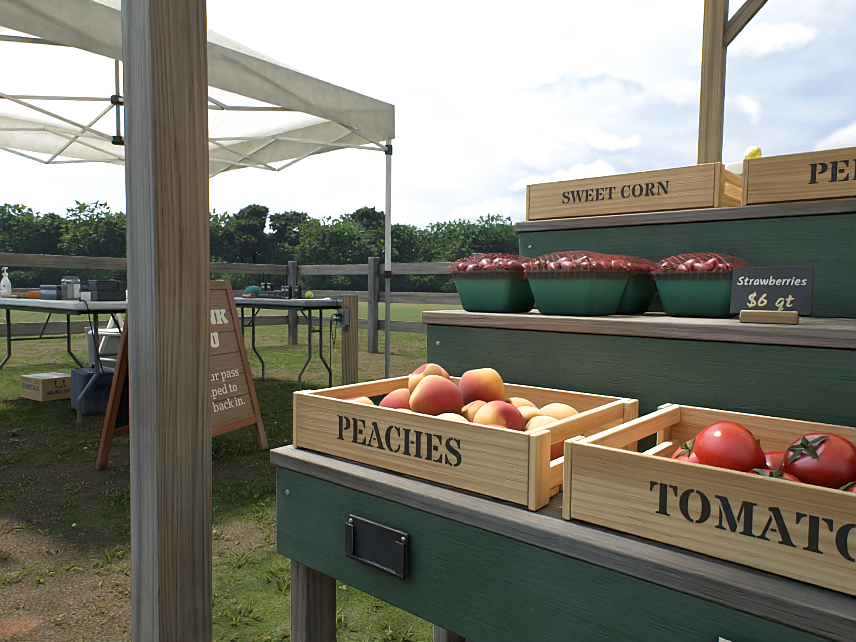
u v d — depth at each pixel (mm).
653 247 1247
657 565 572
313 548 893
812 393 796
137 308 953
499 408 813
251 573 1843
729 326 852
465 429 743
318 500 882
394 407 977
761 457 623
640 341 935
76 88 4928
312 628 952
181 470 962
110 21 3027
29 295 4129
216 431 2917
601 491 637
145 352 942
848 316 1046
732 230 1154
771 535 537
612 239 1300
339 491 853
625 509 621
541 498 697
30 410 4114
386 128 4498
